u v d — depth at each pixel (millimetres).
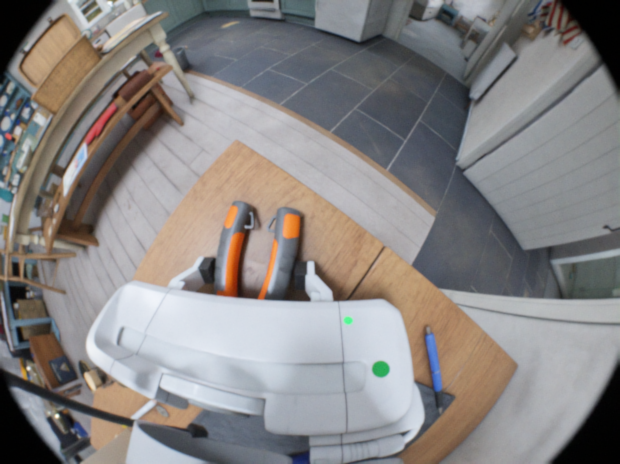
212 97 1100
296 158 994
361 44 1294
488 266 892
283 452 113
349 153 1008
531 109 342
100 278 822
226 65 1190
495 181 814
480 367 136
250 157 182
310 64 1181
